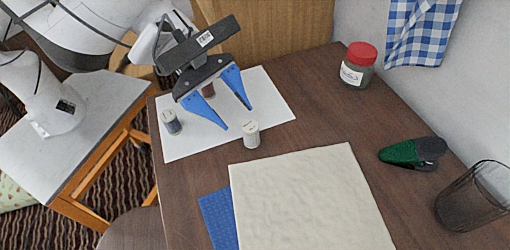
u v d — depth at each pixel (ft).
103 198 3.813
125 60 4.519
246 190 1.153
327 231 1.006
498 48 0.884
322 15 1.865
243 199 1.125
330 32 2.029
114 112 2.249
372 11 1.536
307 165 1.217
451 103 1.200
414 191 1.091
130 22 1.019
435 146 1.071
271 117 1.440
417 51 1.162
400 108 1.424
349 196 1.097
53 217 3.612
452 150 1.279
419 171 1.154
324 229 1.011
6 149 2.044
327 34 2.034
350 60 1.437
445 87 1.207
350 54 1.405
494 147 1.028
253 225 1.047
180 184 1.204
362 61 1.375
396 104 1.447
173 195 1.168
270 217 1.064
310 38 2.003
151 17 1.115
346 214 1.043
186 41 0.969
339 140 1.310
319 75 1.649
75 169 1.880
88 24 0.866
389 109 1.425
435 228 0.972
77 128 2.152
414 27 1.076
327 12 1.859
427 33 1.071
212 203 1.129
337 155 1.246
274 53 1.989
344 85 1.575
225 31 1.056
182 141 1.371
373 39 1.631
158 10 1.122
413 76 1.403
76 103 2.185
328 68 1.692
